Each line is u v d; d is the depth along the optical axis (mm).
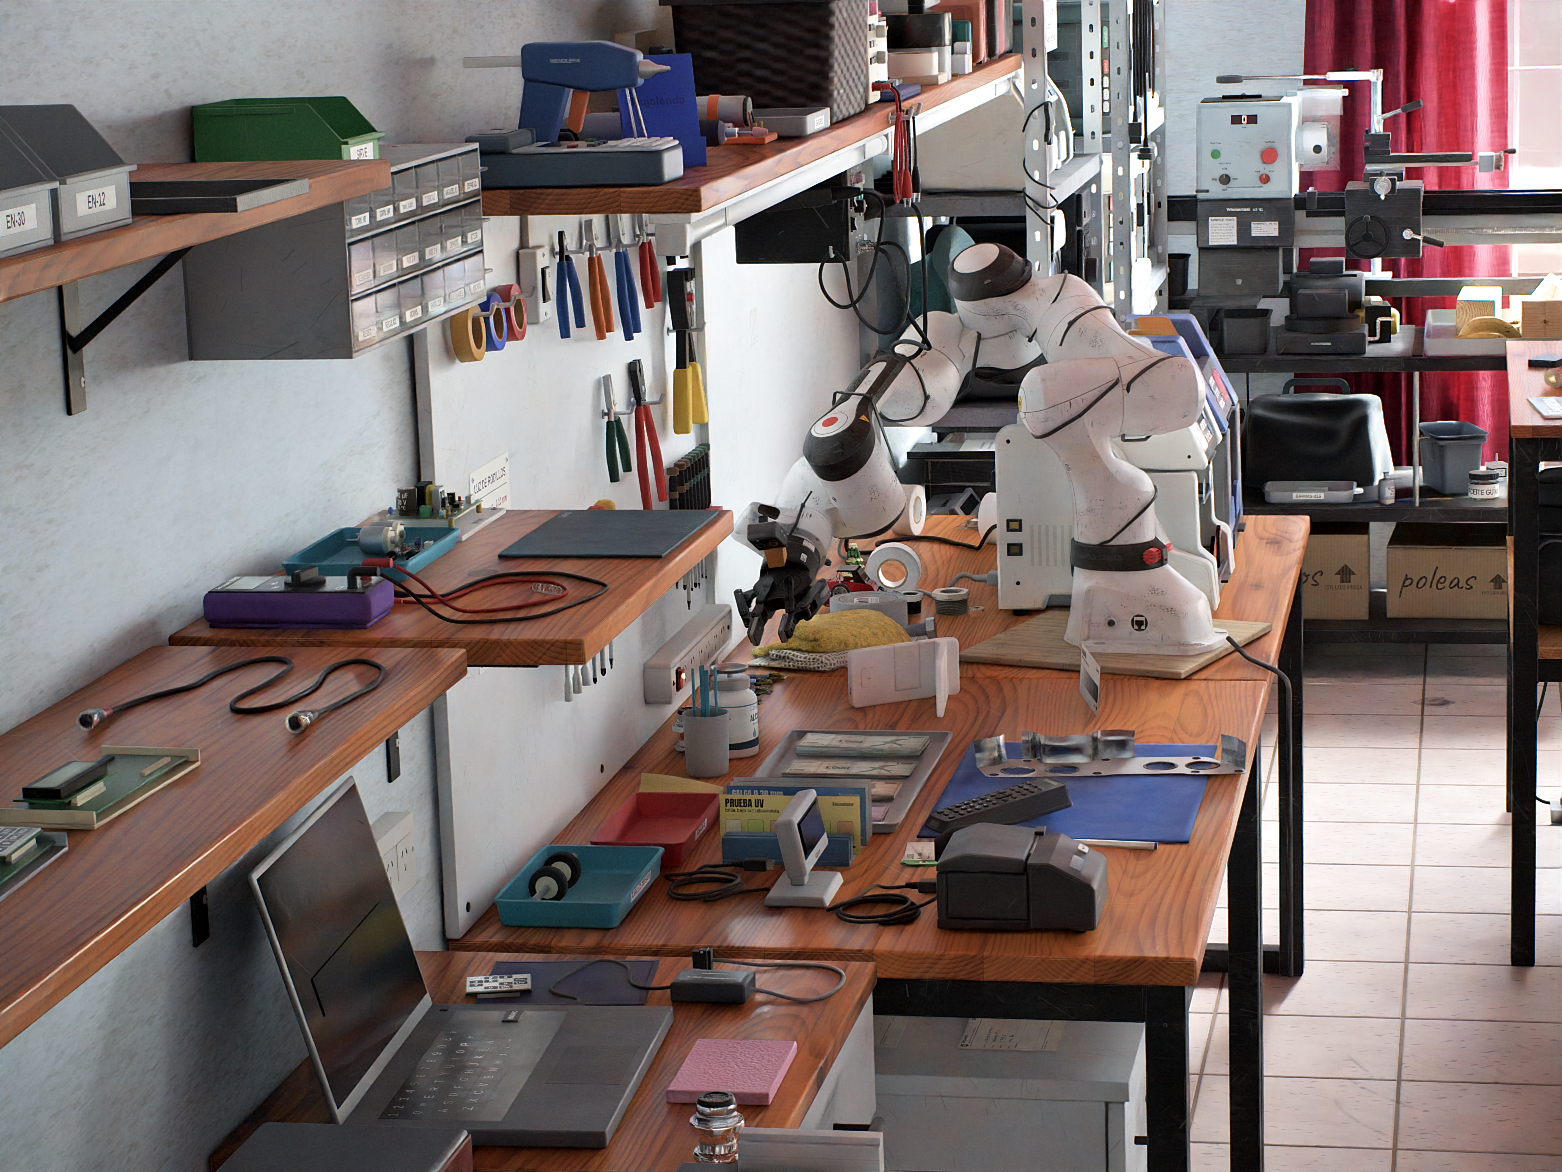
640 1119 2974
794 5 4168
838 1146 2681
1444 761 7287
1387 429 8621
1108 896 3665
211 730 2505
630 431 4307
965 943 3520
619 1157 2887
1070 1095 3578
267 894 2919
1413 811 6911
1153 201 7946
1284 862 5868
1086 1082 3572
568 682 3902
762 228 4580
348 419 3292
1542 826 6771
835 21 4180
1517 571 5787
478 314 3548
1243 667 4698
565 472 4000
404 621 2861
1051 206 5843
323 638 2812
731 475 4895
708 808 3954
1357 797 7029
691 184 3420
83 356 2664
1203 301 8013
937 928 3574
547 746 3928
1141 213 7745
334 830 3123
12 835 2169
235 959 2998
